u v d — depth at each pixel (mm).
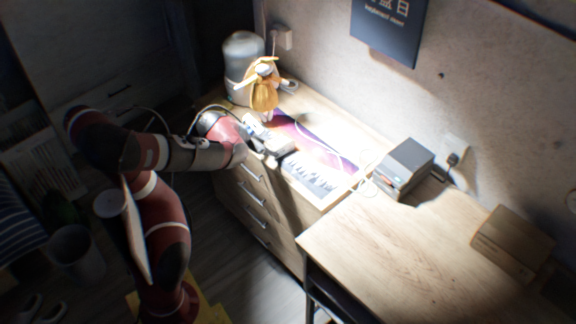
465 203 1482
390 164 1486
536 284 1267
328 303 1669
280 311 2074
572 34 953
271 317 2055
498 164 1347
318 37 1709
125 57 2673
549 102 1097
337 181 1565
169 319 1387
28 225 1988
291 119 1780
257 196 1884
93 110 1019
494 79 1200
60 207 2140
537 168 1235
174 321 1405
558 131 1118
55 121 2525
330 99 1868
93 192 2584
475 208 1466
